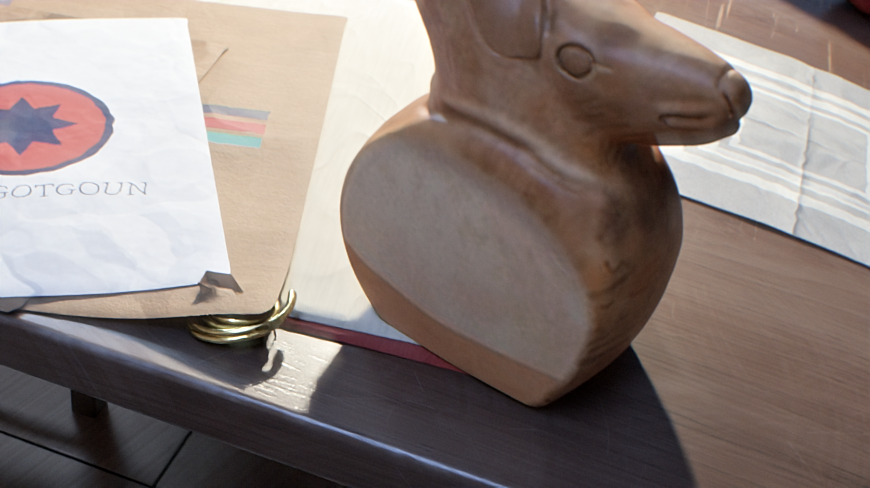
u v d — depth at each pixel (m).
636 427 0.517
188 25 0.741
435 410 0.520
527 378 0.511
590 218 0.456
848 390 0.541
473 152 0.470
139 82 0.686
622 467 0.501
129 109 0.665
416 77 0.709
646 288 0.484
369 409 0.519
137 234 0.588
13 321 0.551
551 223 0.462
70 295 0.559
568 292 0.472
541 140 0.454
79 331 0.546
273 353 0.540
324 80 0.697
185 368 0.532
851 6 0.867
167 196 0.610
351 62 0.718
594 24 0.425
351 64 0.716
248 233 0.592
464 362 0.530
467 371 0.532
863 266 0.611
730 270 0.598
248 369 0.533
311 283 0.570
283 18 0.751
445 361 0.539
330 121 0.670
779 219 0.631
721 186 0.649
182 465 1.557
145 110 0.665
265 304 0.537
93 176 0.619
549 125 0.451
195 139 0.647
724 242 0.615
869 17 0.857
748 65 0.758
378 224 0.520
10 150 0.634
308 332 0.549
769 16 0.825
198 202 0.607
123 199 0.607
